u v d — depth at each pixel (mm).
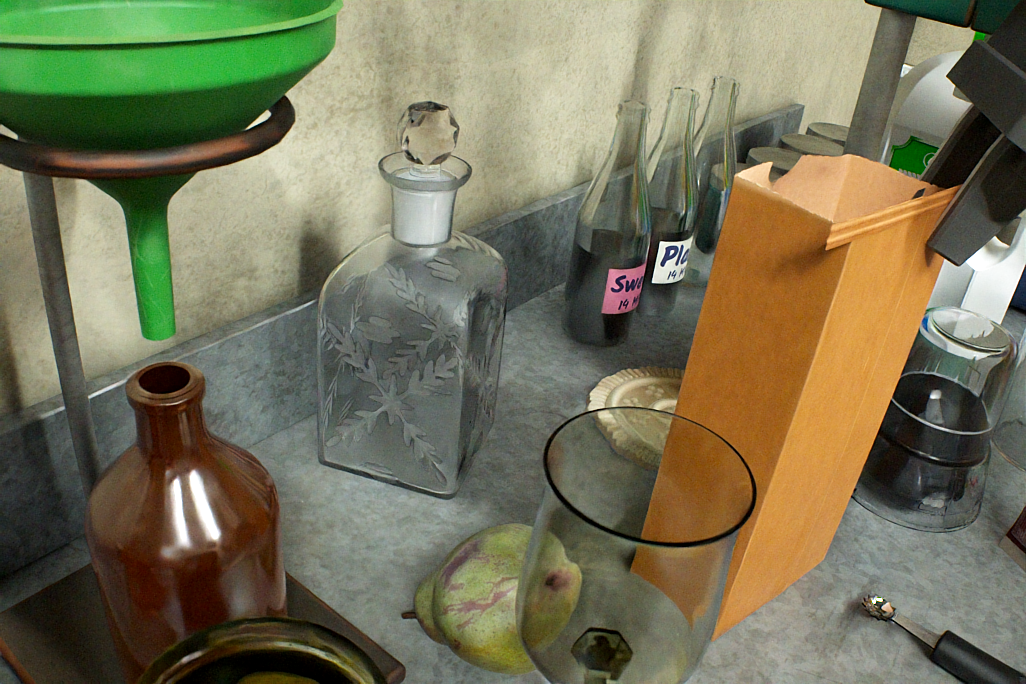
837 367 380
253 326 517
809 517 450
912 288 398
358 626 440
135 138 218
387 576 473
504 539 411
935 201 367
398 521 512
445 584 405
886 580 506
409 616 435
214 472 319
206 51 200
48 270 336
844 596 491
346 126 535
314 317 556
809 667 443
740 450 405
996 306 766
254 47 209
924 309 424
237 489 324
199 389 306
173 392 300
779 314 370
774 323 373
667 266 742
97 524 311
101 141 217
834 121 1377
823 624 471
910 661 451
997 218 366
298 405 578
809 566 502
